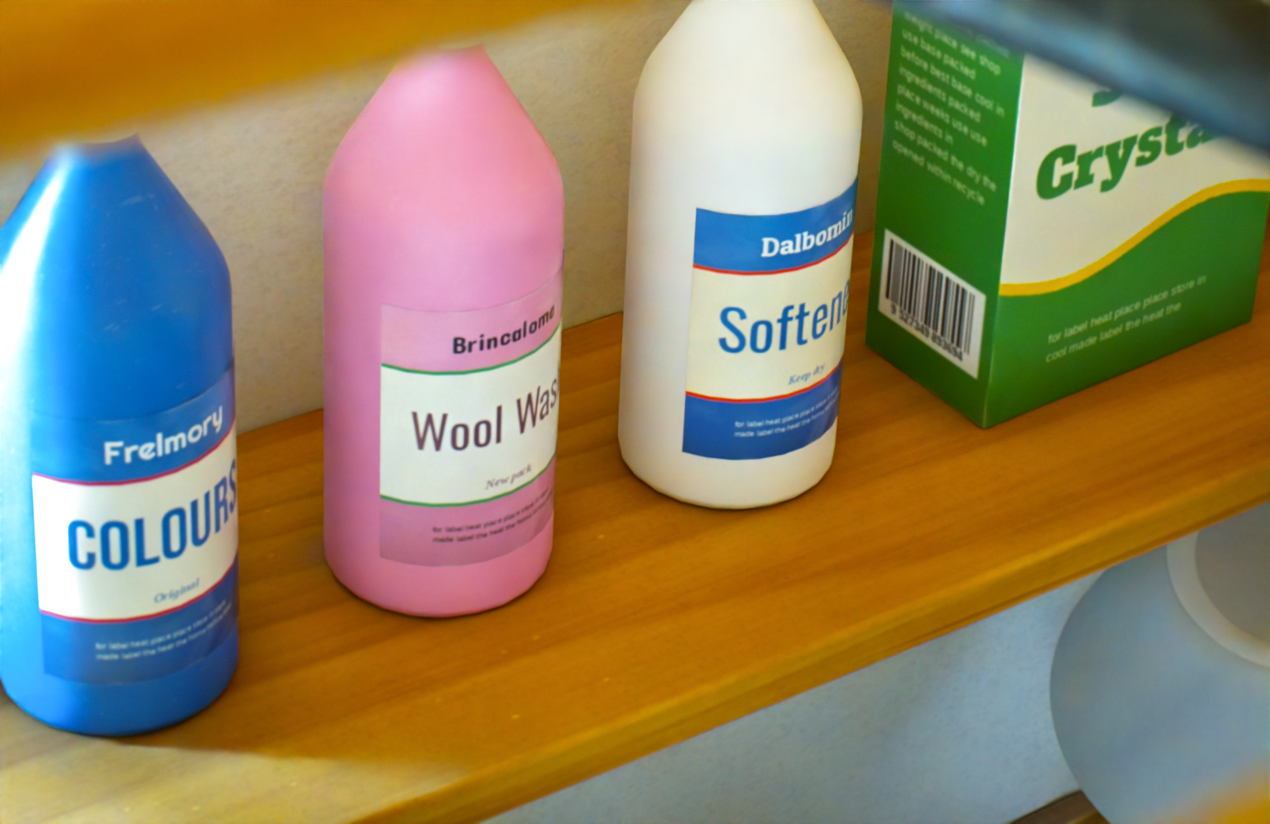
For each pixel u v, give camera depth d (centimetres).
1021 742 167.5
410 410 115.1
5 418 108.0
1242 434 132.0
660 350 123.8
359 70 20.2
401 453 116.0
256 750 112.6
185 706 113.1
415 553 117.8
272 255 127.3
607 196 136.0
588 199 135.4
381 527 117.8
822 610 120.8
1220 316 138.0
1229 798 11.2
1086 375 134.1
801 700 156.2
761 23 118.9
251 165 125.0
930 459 129.7
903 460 129.5
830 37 121.1
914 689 160.7
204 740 113.0
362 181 113.1
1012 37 25.3
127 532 108.8
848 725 159.0
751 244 120.4
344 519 119.1
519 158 113.4
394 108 112.9
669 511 125.9
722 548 124.0
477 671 116.9
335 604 120.0
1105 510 127.0
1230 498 129.8
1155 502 127.6
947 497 127.4
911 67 129.8
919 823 165.4
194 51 18.9
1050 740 168.9
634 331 125.1
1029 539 125.2
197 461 109.2
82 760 111.8
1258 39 23.2
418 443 115.7
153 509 108.7
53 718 112.6
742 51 118.8
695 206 120.3
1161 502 127.7
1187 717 140.5
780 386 123.6
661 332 123.5
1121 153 129.8
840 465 129.1
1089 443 131.0
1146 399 134.0
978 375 131.0
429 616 119.3
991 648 162.9
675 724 116.4
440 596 118.7
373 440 116.4
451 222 112.1
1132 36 24.1
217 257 109.0
